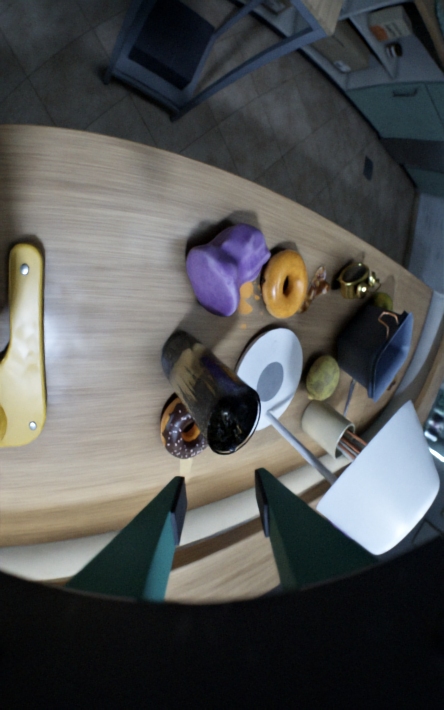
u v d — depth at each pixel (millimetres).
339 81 1344
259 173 1398
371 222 2118
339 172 1728
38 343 289
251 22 1042
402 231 2508
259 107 1258
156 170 327
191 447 457
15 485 331
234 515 586
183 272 397
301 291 487
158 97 888
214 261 330
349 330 670
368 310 695
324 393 597
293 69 1270
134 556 70
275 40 1146
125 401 407
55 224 278
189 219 376
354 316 696
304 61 1284
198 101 837
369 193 1992
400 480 270
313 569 60
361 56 1108
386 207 2200
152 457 468
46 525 381
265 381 543
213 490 589
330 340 661
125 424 418
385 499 273
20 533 353
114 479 436
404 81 1041
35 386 300
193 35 758
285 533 77
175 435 427
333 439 606
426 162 1760
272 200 442
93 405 378
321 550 66
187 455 458
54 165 254
